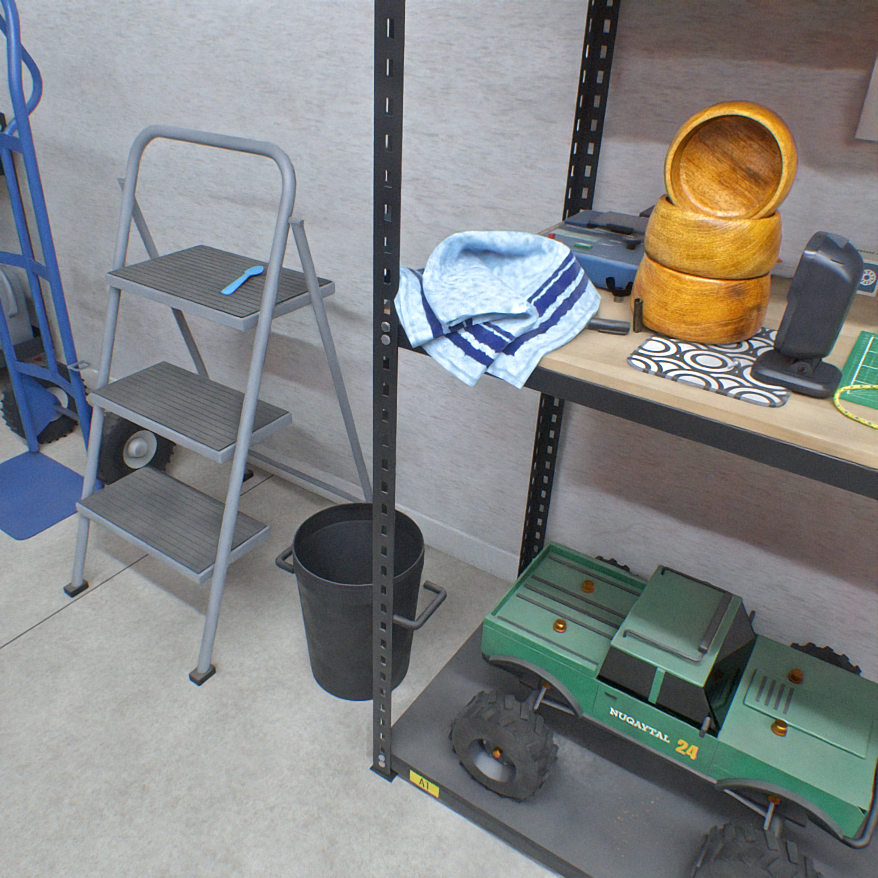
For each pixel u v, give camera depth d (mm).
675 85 1194
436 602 1420
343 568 1608
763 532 1418
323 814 1299
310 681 1552
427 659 1616
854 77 1056
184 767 1366
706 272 819
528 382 852
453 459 1790
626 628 1191
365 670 1461
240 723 1455
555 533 1705
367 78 1506
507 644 1274
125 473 2034
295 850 1241
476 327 847
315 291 1420
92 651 1594
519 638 1252
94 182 2146
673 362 817
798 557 1398
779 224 819
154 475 1754
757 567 1454
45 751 1378
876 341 897
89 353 2536
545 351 826
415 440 1835
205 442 1436
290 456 2133
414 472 1882
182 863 1212
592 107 1258
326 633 1419
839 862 1180
